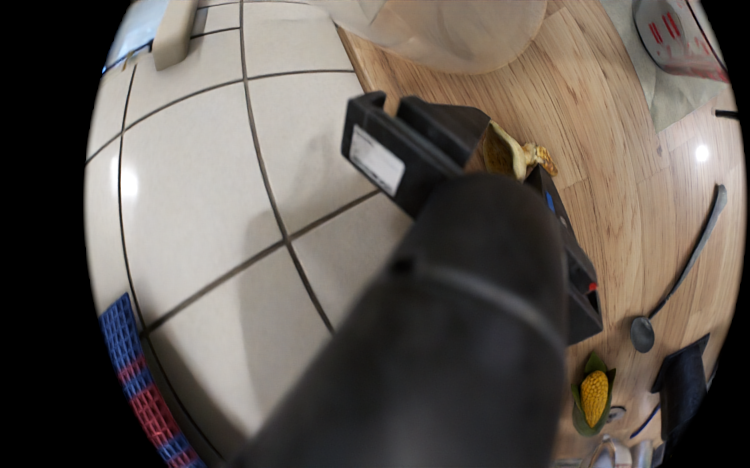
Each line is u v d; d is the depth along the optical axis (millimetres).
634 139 79
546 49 105
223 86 80
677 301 53
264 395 57
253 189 88
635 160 82
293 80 121
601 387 98
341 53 165
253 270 77
